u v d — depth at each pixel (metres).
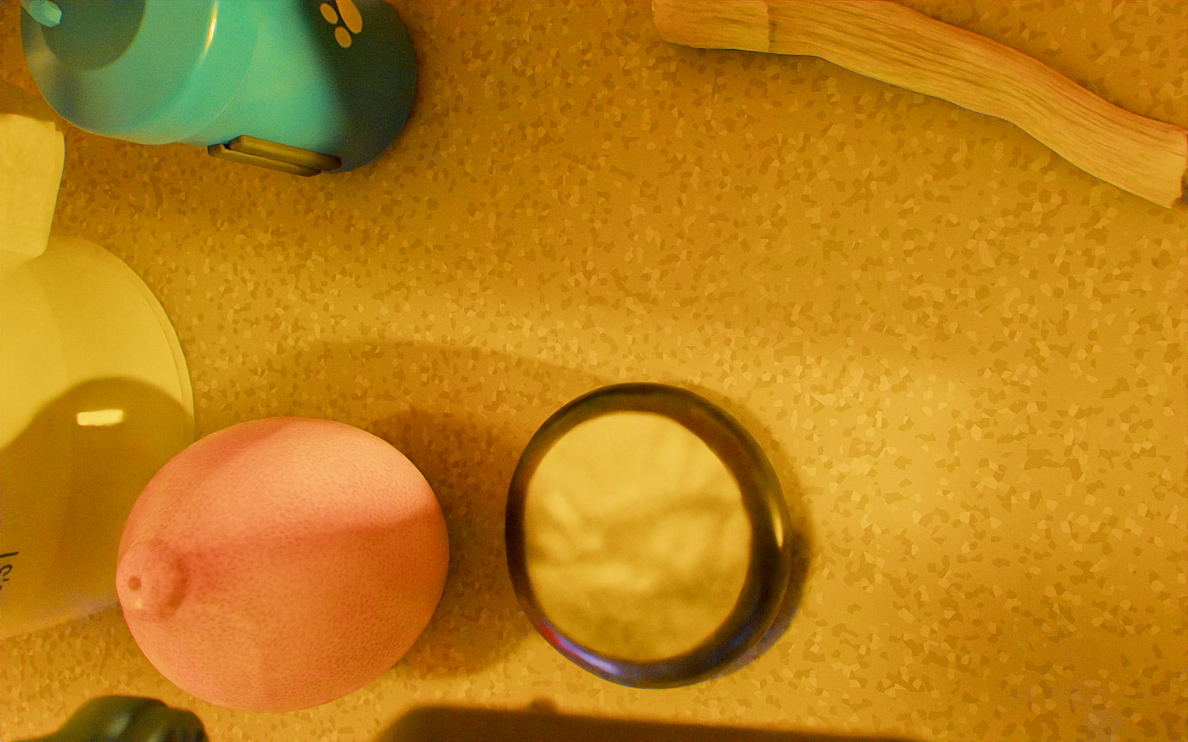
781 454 0.264
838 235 0.260
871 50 0.246
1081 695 0.242
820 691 0.261
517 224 0.287
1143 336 0.238
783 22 0.252
